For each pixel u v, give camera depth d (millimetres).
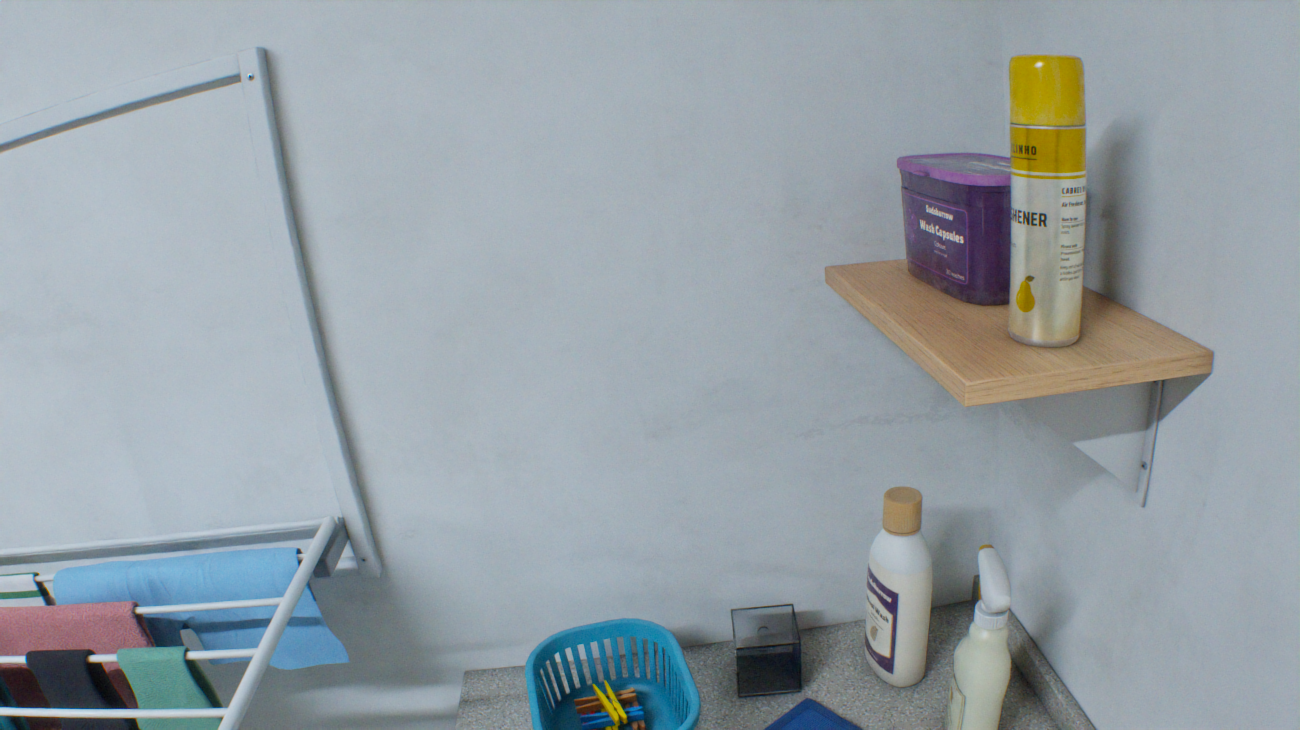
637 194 834
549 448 936
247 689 634
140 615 770
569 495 961
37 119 725
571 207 835
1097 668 762
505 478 947
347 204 814
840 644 1020
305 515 948
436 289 857
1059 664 848
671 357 905
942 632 1011
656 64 784
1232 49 454
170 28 722
